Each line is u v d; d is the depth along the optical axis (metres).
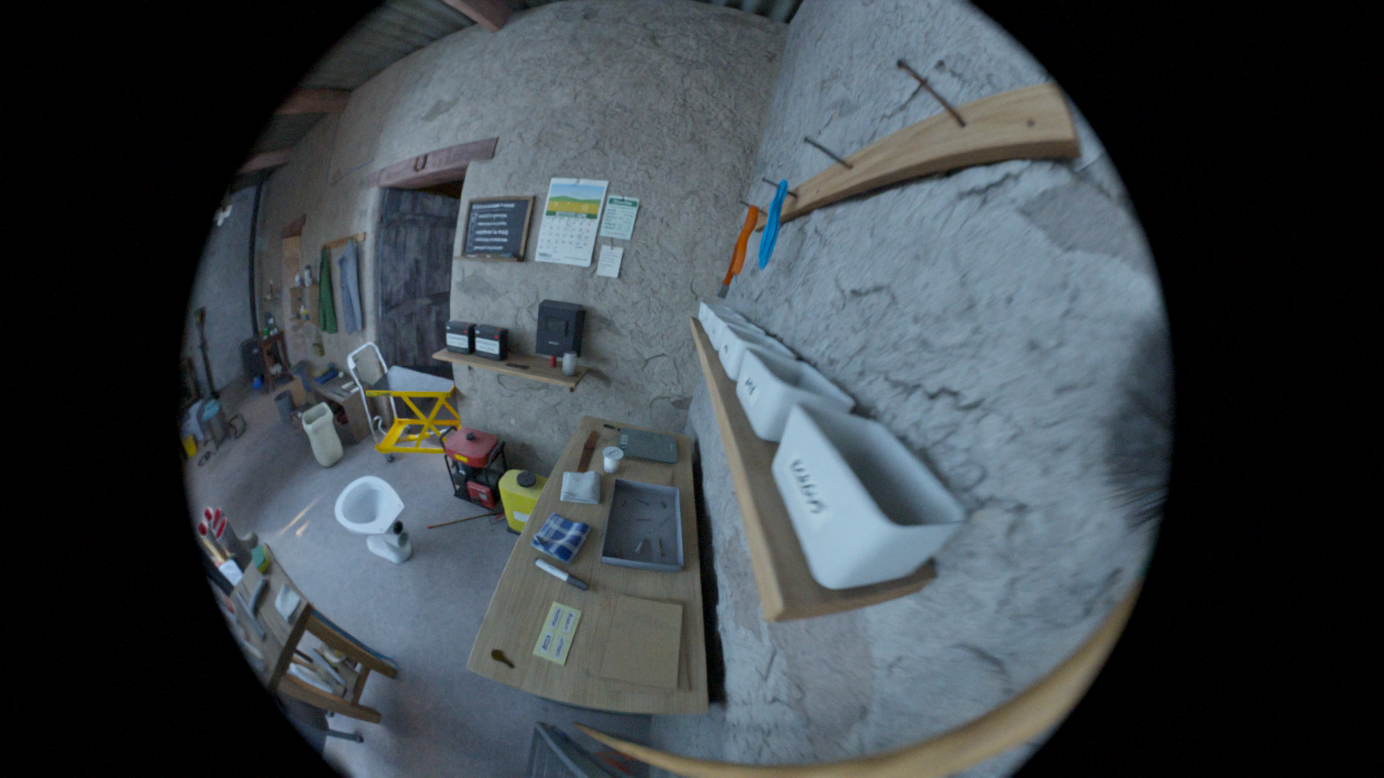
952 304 0.163
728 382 0.384
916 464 0.152
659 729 0.546
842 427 0.206
